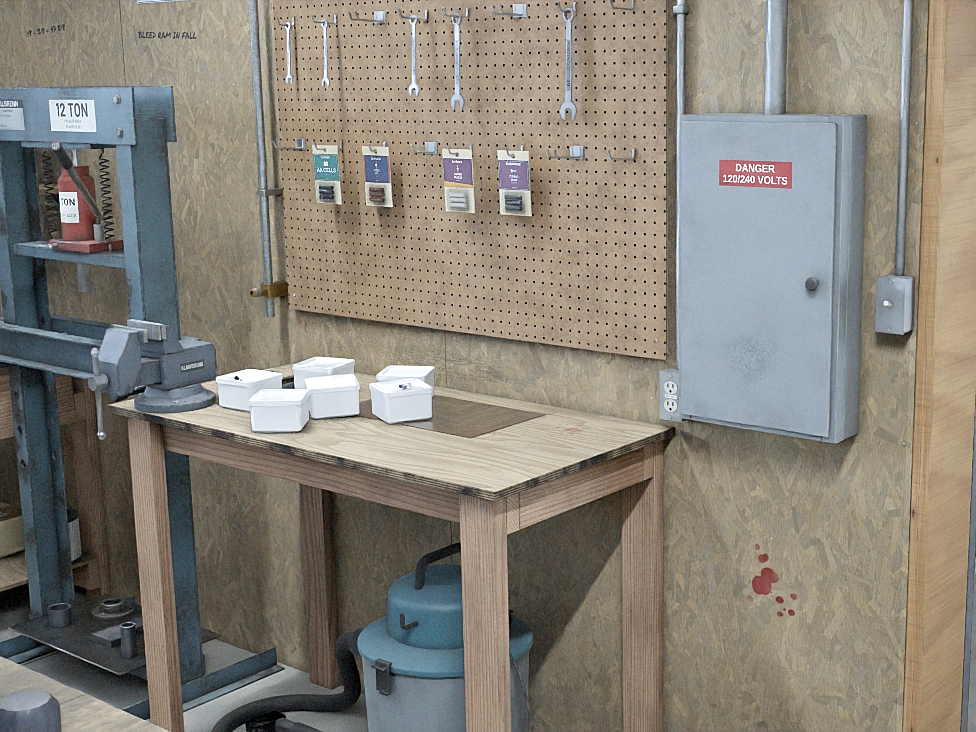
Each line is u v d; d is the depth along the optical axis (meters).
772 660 3.147
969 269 2.860
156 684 3.678
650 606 3.289
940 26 2.669
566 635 3.521
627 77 3.104
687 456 3.199
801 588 3.068
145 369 3.429
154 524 3.563
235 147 4.001
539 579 3.546
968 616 3.460
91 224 3.941
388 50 3.539
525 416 3.325
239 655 4.331
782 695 3.145
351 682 3.761
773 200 2.836
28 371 4.272
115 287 4.478
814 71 2.846
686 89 3.041
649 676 3.326
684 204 2.970
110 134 3.704
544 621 3.559
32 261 4.240
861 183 2.803
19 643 4.365
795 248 2.823
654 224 3.124
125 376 3.370
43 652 4.375
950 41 2.676
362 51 3.596
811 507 3.019
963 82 2.739
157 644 3.644
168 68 4.130
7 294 4.161
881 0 2.733
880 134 2.780
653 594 3.278
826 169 2.752
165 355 3.441
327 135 3.727
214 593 4.418
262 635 4.300
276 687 4.104
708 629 3.243
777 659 3.138
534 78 3.266
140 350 3.492
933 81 2.695
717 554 3.192
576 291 3.292
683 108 3.036
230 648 4.384
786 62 2.859
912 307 2.785
